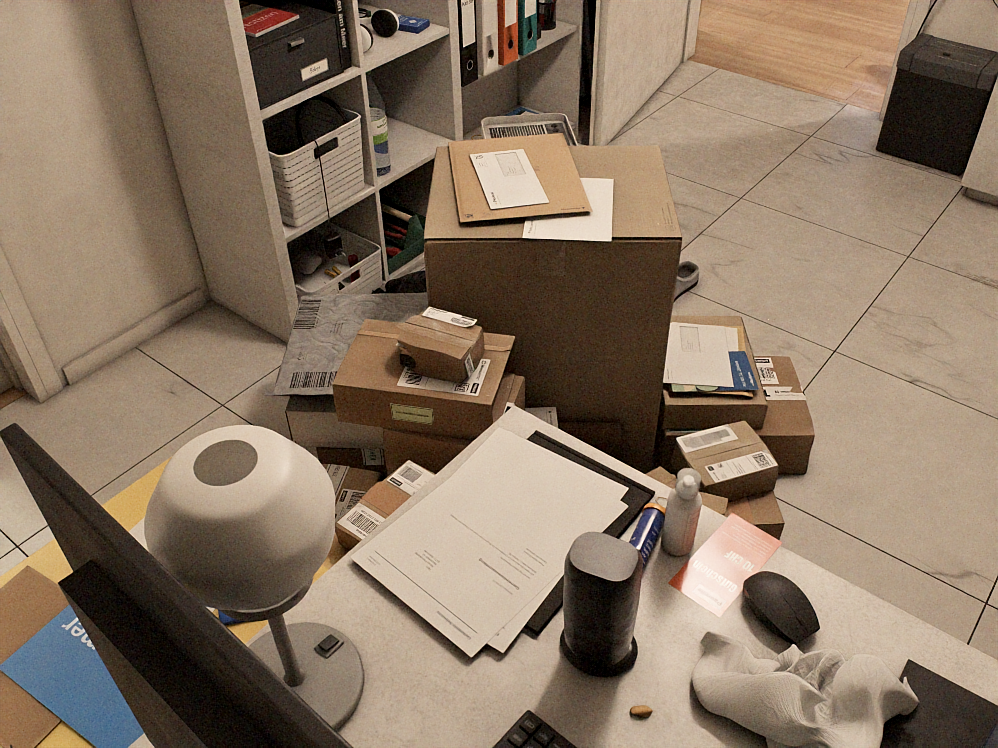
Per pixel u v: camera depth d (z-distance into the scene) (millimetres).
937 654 1020
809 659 984
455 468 1248
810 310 2683
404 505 1199
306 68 2218
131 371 2513
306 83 2238
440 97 2712
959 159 3244
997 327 2612
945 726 949
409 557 1122
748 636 1043
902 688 929
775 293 2748
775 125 3600
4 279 2192
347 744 447
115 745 1092
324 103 2489
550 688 997
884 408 2362
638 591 928
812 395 2404
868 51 4167
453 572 1104
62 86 2124
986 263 2858
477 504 1185
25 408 2404
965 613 1888
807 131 3556
